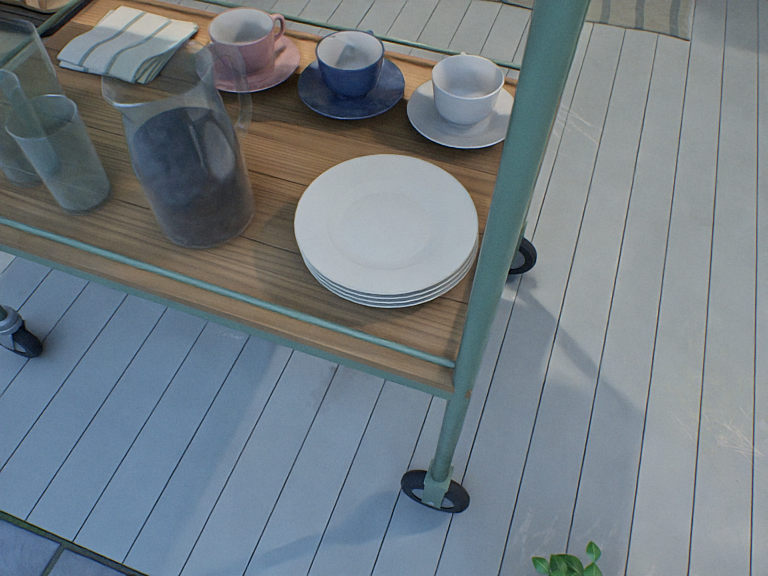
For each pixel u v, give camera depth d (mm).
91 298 1098
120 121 771
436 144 749
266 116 779
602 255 1159
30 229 634
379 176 670
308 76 800
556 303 1096
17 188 704
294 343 612
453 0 1662
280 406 981
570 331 1063
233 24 809
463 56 742
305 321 574
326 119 775
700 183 1269
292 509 888
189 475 916
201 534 868
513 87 813
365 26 1589
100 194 701
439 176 665
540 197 1244
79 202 692
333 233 627
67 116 777
